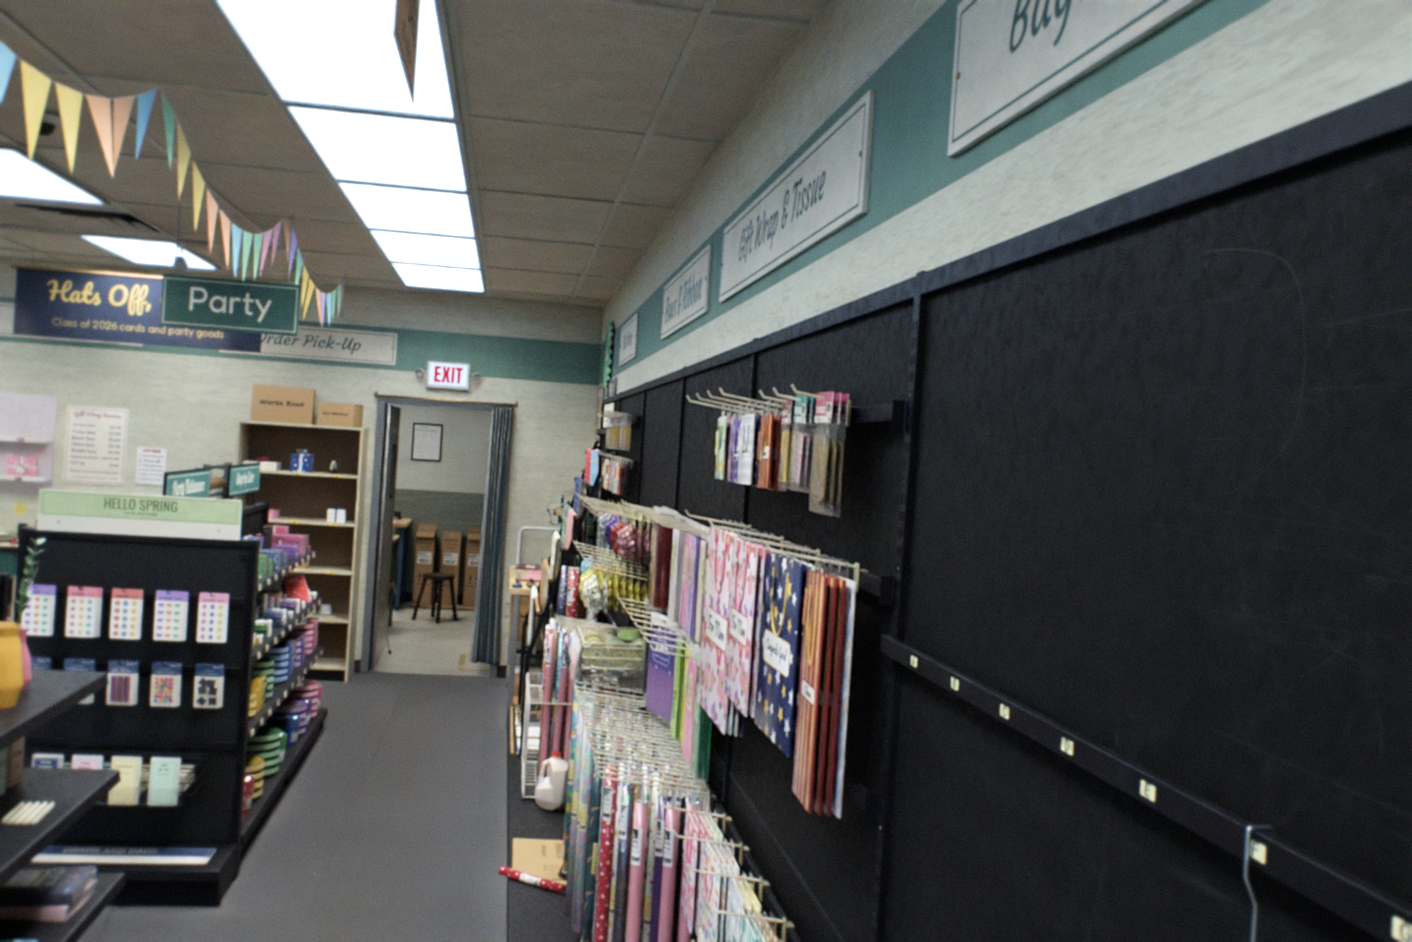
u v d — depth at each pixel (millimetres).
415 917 4706
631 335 7001
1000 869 1409
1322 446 900
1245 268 1010
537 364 9485
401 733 7547
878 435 1981
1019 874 1359
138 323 7862
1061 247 1336
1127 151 1388
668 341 5405
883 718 1863
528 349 9473
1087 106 1494
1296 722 909
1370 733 832
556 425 9517
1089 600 1239
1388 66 974
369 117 4125
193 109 4253
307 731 6839
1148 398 1150
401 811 6003
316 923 4587
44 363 8953
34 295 7765
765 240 3344
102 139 3196
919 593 1740
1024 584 1395
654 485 4903
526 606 7847
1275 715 934
